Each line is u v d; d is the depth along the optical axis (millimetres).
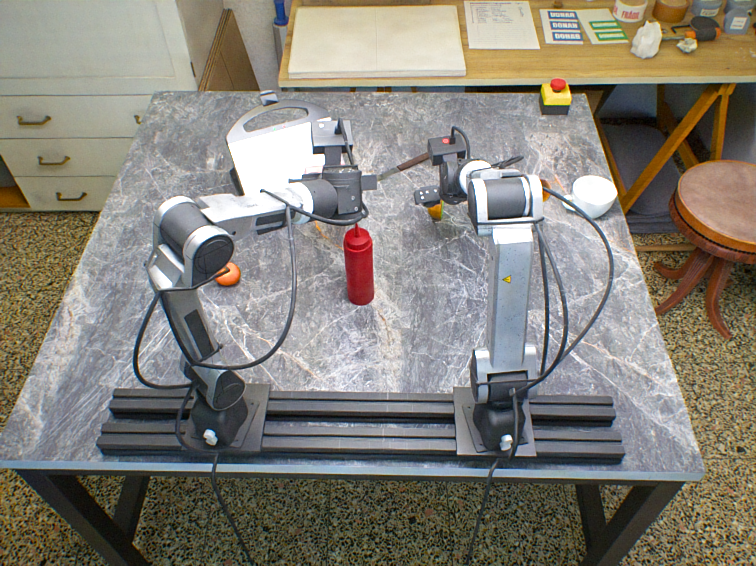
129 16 1929
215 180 1571
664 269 2321
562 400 1122
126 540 1531
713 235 1841
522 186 879
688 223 1899
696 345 2148
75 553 1726
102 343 1258
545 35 1980
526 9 2088
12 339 2184
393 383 1194
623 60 1886
